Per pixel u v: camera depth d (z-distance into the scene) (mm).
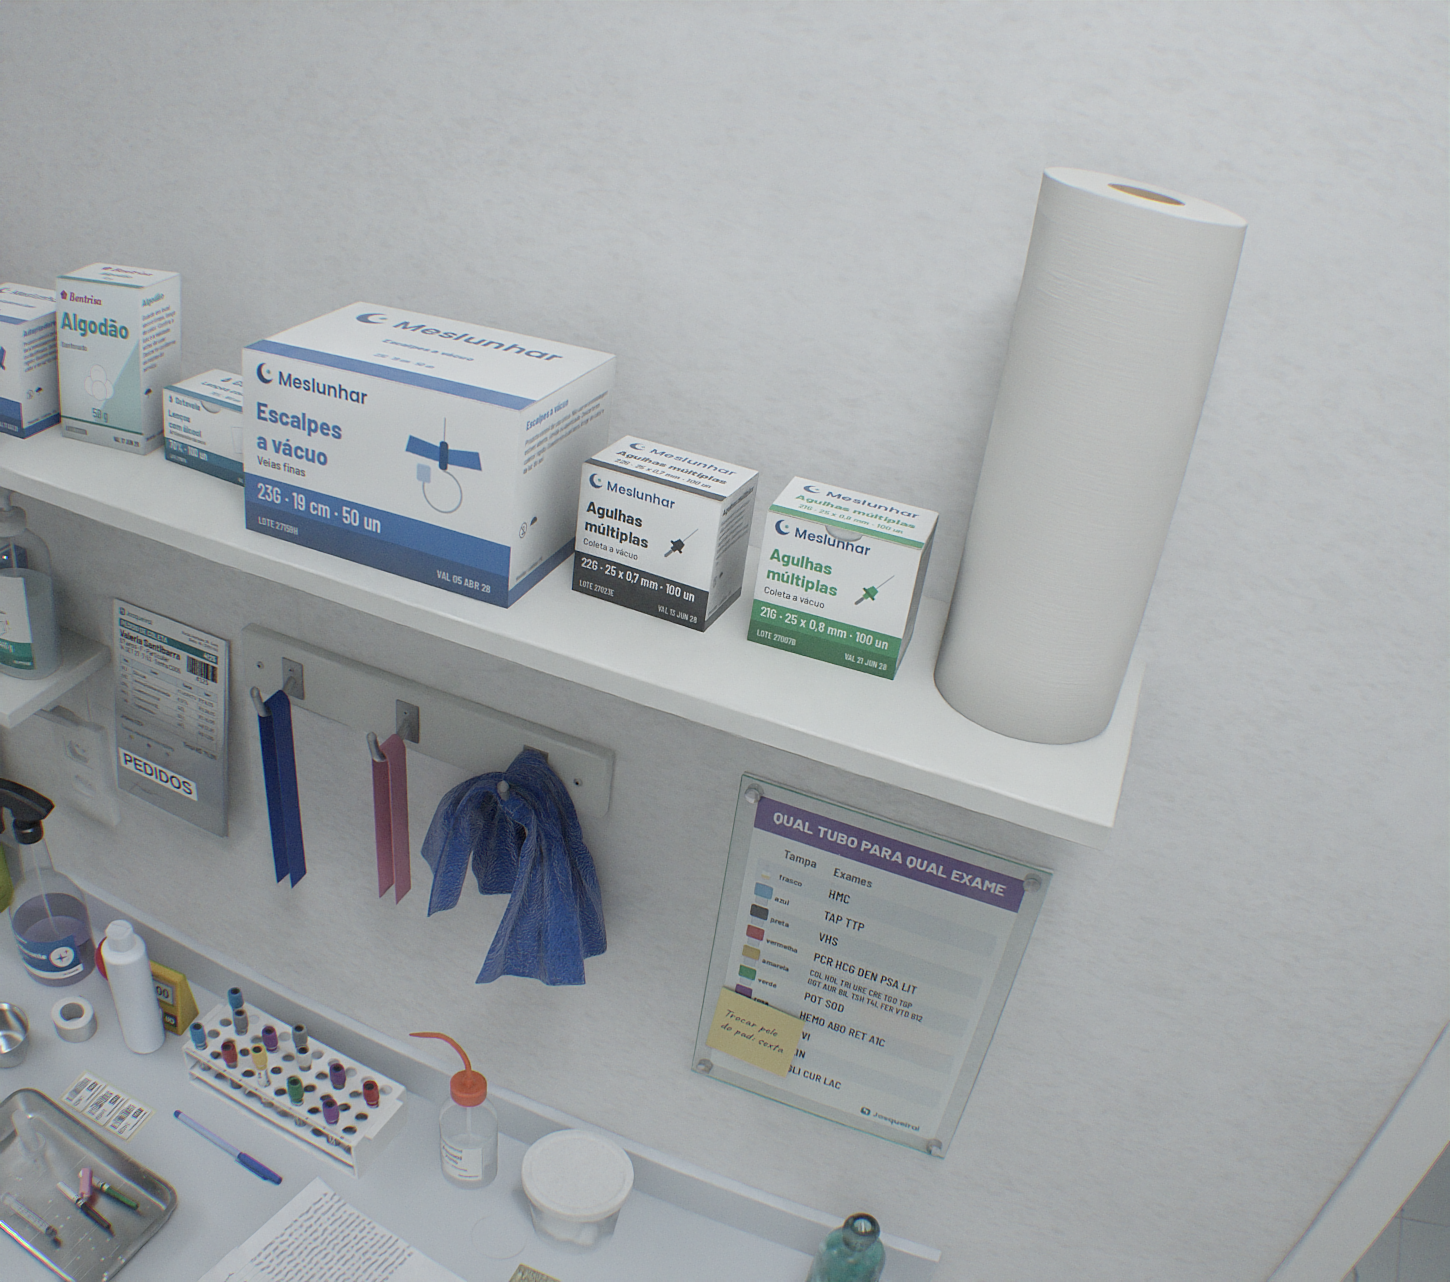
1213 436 744
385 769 1065
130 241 981
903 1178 1113
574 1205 1114
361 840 1175
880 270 778
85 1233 1051
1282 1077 919
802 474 857
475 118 828
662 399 871
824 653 765
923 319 782
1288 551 755
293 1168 1189
